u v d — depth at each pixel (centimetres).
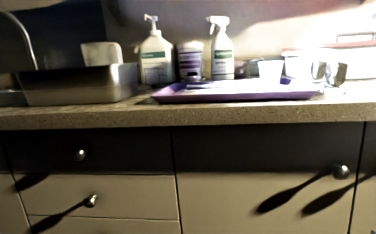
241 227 55.0
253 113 42.3
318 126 45.4
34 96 55.9
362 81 62.7
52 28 104.4
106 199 57.7
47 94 55.4
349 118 40.3
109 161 54.2
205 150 50.1
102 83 52.8
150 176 53.9
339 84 45.7
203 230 56.7
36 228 64.0
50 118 48.1
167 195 55.0
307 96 43.4
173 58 94.3
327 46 62.6
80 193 58.2
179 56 89.1
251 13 92.5
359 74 65.5
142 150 52.1
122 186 55.9
